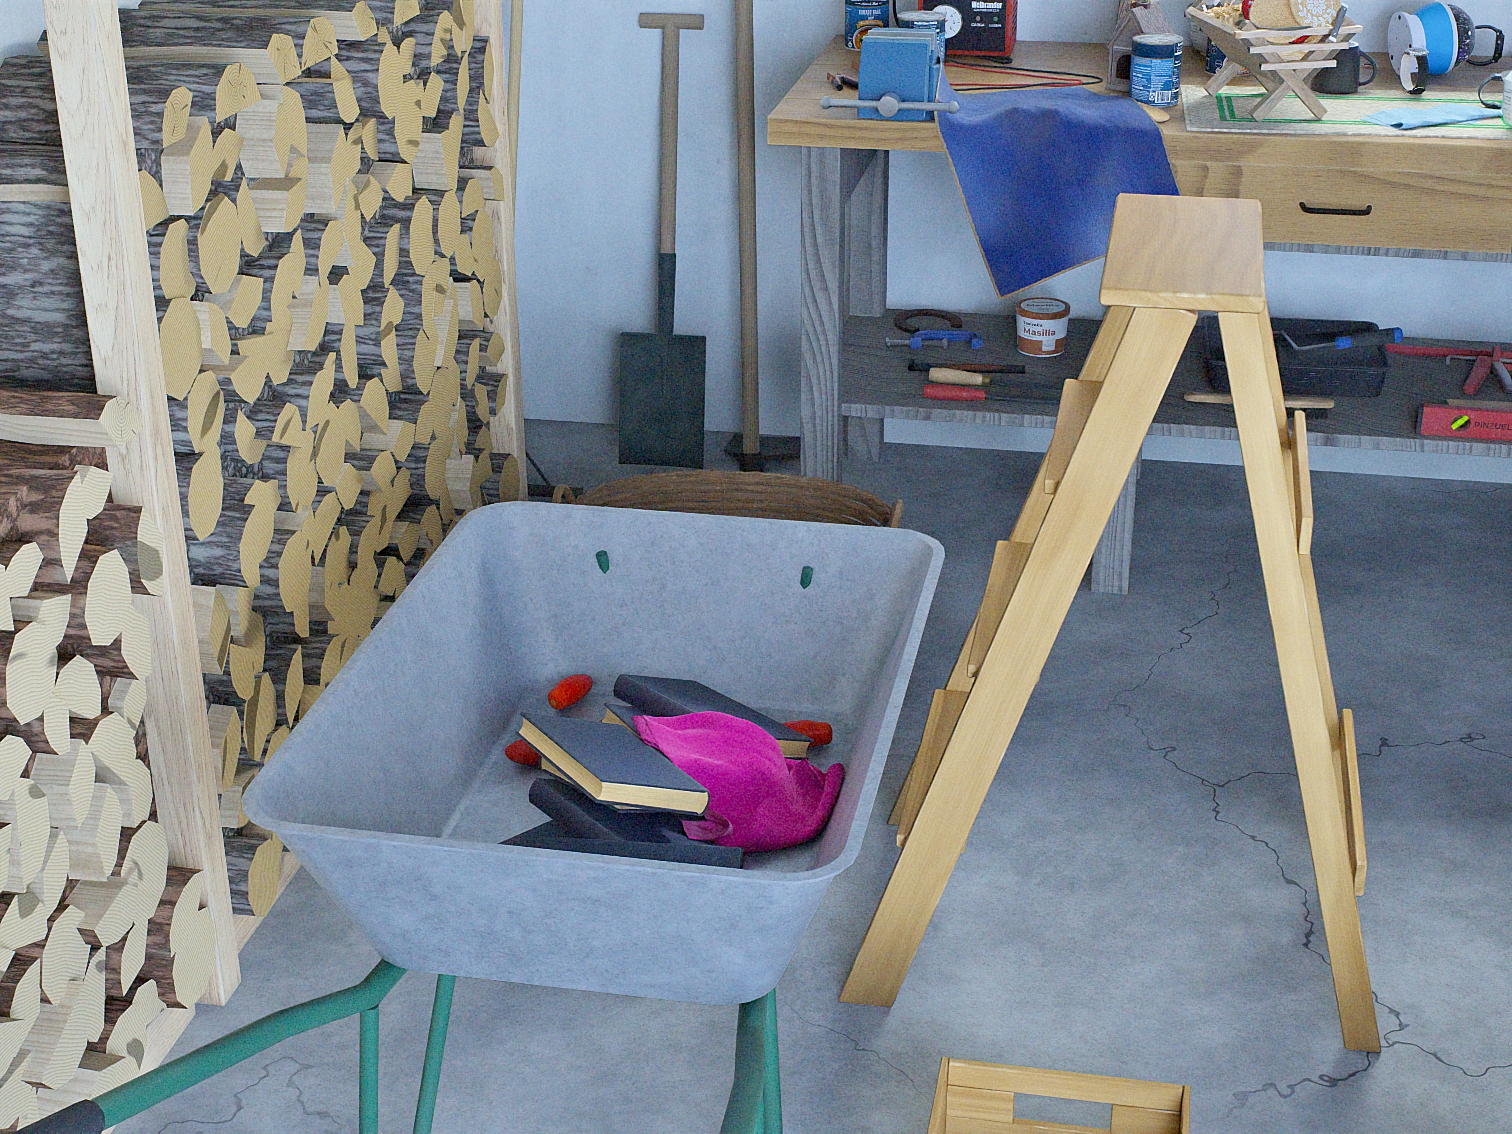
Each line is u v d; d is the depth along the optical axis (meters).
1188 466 4.637
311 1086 2.771
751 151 4.375
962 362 4.273
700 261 4.689
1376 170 3.633
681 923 2.202
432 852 2.193
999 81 4.011
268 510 2.937
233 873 2.933
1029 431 4.702
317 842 2.217
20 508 2.381
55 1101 2.511
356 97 3.159
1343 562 4.189
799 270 4.654
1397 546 4.255
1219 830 3.312
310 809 2.350
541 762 2.575
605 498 3.746
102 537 2.536
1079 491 2.593
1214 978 2.967
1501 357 4.204
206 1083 2.778
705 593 2.902
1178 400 4.072
